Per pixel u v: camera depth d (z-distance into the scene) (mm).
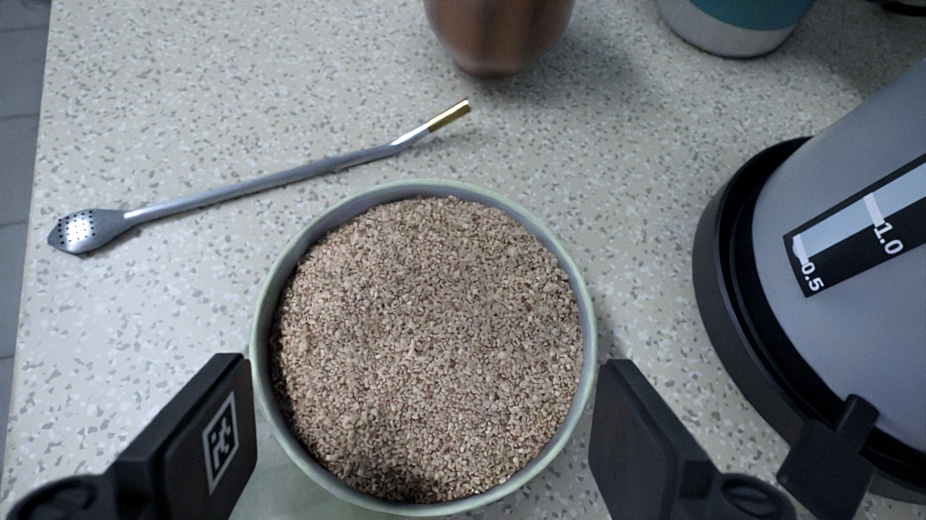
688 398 219
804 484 168
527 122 279
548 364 171
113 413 193
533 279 183
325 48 288
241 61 277
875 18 356
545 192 259
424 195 202
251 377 116
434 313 167
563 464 202
